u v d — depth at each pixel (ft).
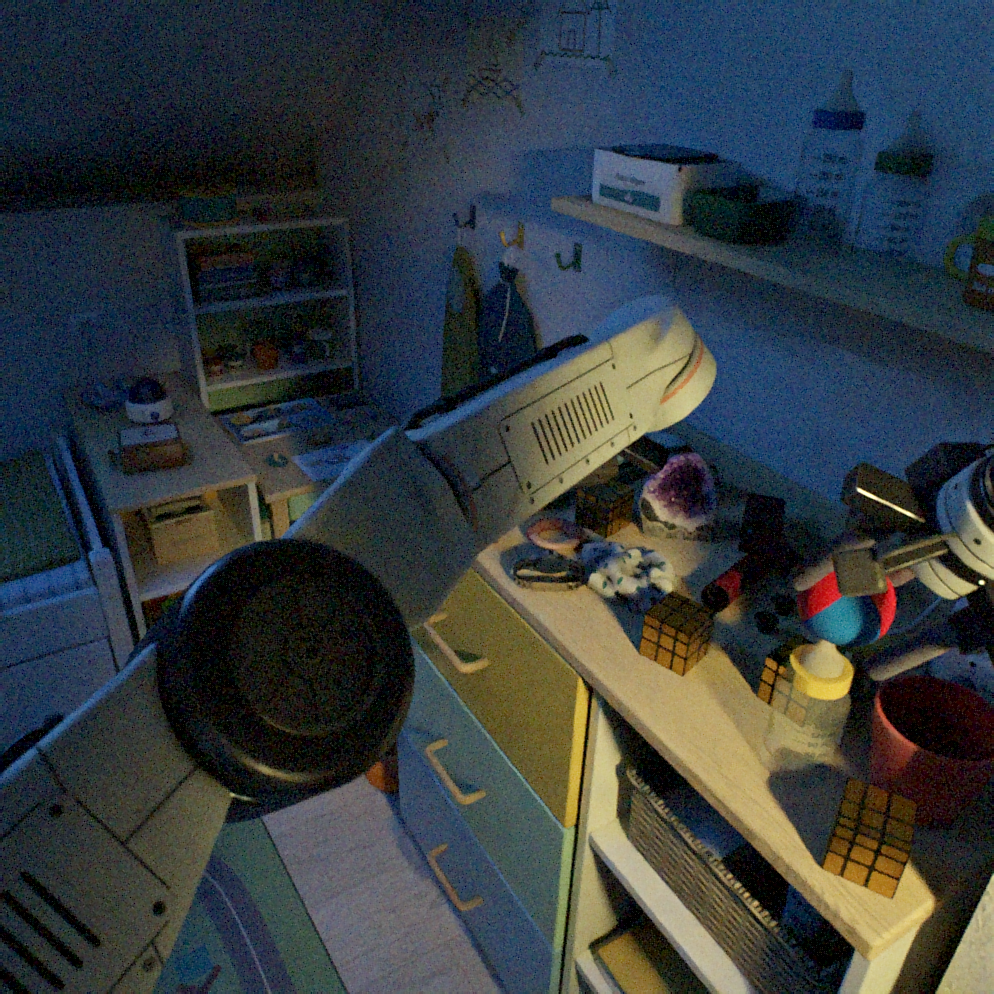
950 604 3.299
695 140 3.983
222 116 7.181
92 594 6.049
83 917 0.868
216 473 6.354
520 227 5.393
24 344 7.407
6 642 5.866
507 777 3.873
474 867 4.553
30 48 5.587
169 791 0.967
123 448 6.198
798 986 2.681
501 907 4.343
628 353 1.877
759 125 3.652
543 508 3.957
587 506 3.747
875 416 3.501
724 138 3.833
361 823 5.830
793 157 3.544
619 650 3.077
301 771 1.021
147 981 0.882
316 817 5.863
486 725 3.940
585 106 4.598
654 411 1.924
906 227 2.842
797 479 3.940
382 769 5.924
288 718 1.034
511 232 5.521
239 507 6.876
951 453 1.635
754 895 3.210
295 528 1.226
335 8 6.019
